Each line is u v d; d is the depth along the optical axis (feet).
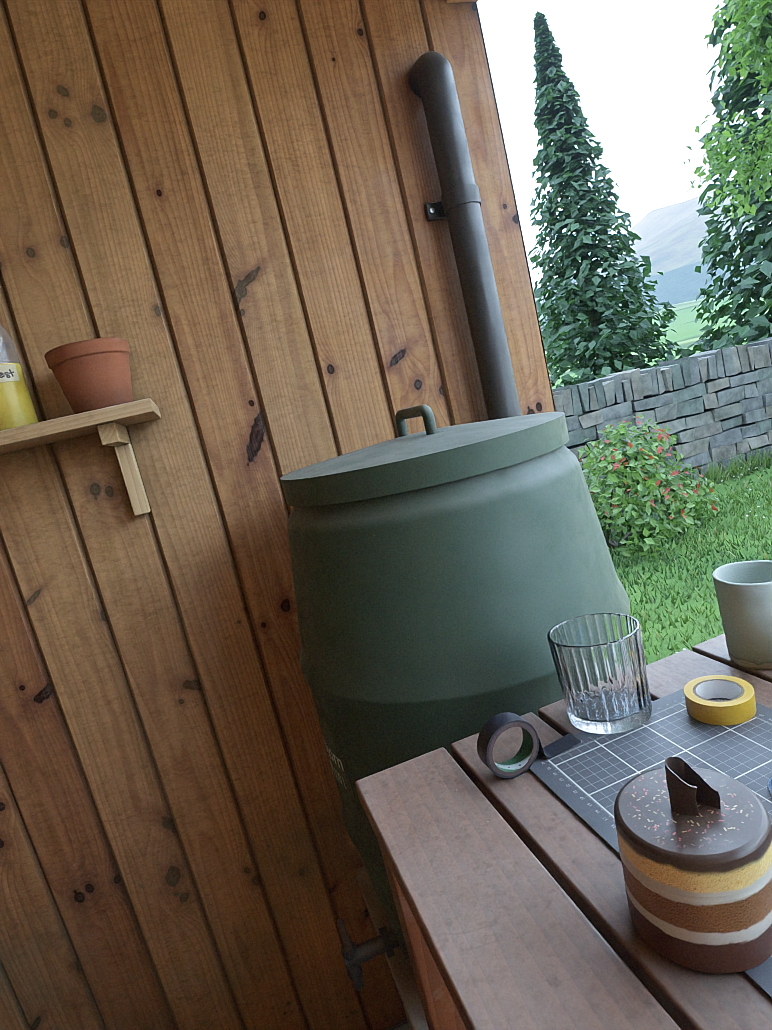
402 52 3.577
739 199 18.872
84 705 3.422
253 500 3.583
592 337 51.306
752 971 1.052
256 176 3.414
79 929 3.528
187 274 3.362
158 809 3.594
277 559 3.656
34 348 3.184
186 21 3.233
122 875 3.572
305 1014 4.013
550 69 47.790
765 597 1.929
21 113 3.060
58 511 3.292
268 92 3.389
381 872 2.698
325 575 2.481
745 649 2.018
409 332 3.755
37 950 3.470
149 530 3.438
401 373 3.765
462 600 2.252
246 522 3.583
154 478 3.416
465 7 3.659
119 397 2.965
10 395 2.854
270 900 3.854
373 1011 4.140
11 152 3.065
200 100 3.293
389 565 2.299
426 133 3.665
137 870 3.592
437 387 3.840
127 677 3.485
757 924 1.043
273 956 3.892
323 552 2.469
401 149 3.632
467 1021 1.109
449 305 3.811
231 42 3.307
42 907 3.457
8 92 3.033
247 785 3.734
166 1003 3.737
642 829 1.123
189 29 3.241
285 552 3.665
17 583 3.279
